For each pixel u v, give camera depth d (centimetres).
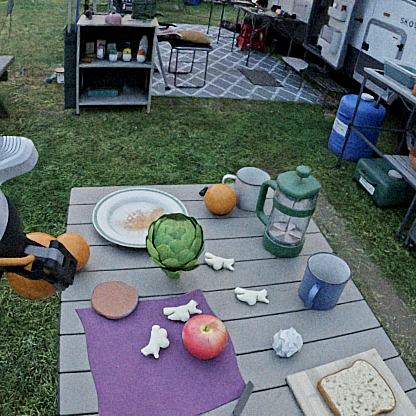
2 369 112.9
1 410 102.2
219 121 314.6
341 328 72.5
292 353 63.3
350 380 60.2
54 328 132.4
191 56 471.1
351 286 82.7
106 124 275.0
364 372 61.9
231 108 338.6
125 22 257.1
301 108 378.7
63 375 52.8
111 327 62.5
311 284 73.0
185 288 73.6
